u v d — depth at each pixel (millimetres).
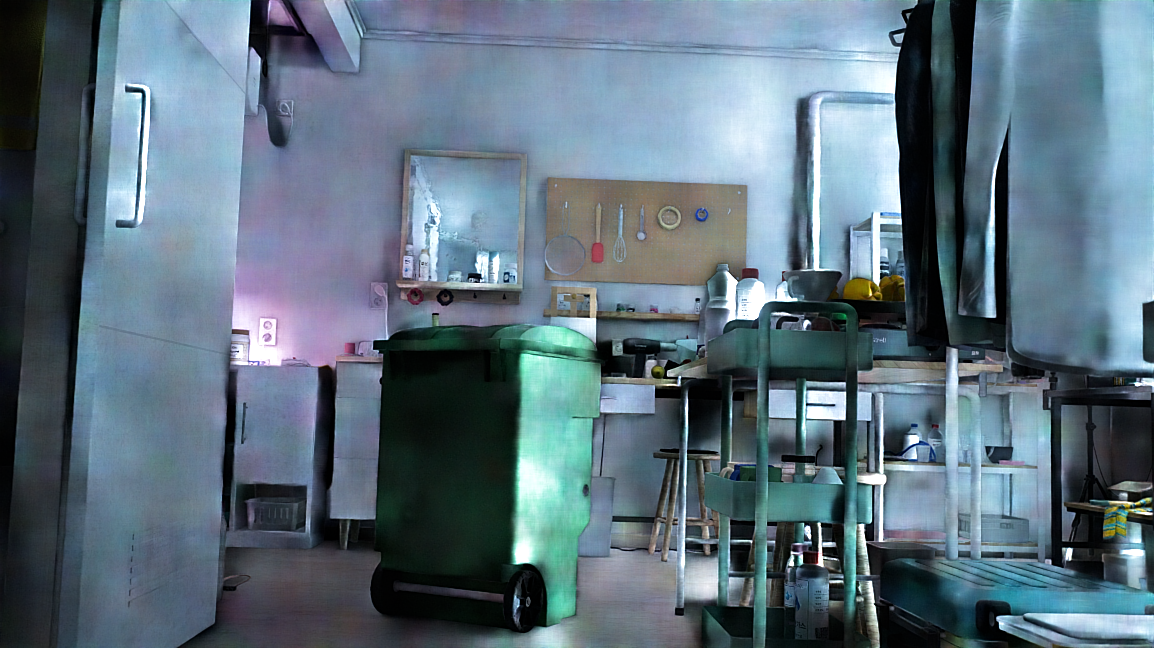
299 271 5100
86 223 2053
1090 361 1562
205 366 2719
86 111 2118
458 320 5110
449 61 5211
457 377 3028
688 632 3026
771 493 2132
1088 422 4912
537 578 2998
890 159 5257
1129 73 1614
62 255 2113
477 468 2971
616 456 5087
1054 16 1637
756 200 5214
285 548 4628
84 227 2125
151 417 2341
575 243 5111
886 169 5252
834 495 2137
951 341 1814
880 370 2703
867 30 4988
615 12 4865
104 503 2095
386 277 5114
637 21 4965
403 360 3089
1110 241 1580
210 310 2745
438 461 3033
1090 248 1579
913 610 2037
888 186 5245
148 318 2302
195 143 2578
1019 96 1642
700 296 5165
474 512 2963
